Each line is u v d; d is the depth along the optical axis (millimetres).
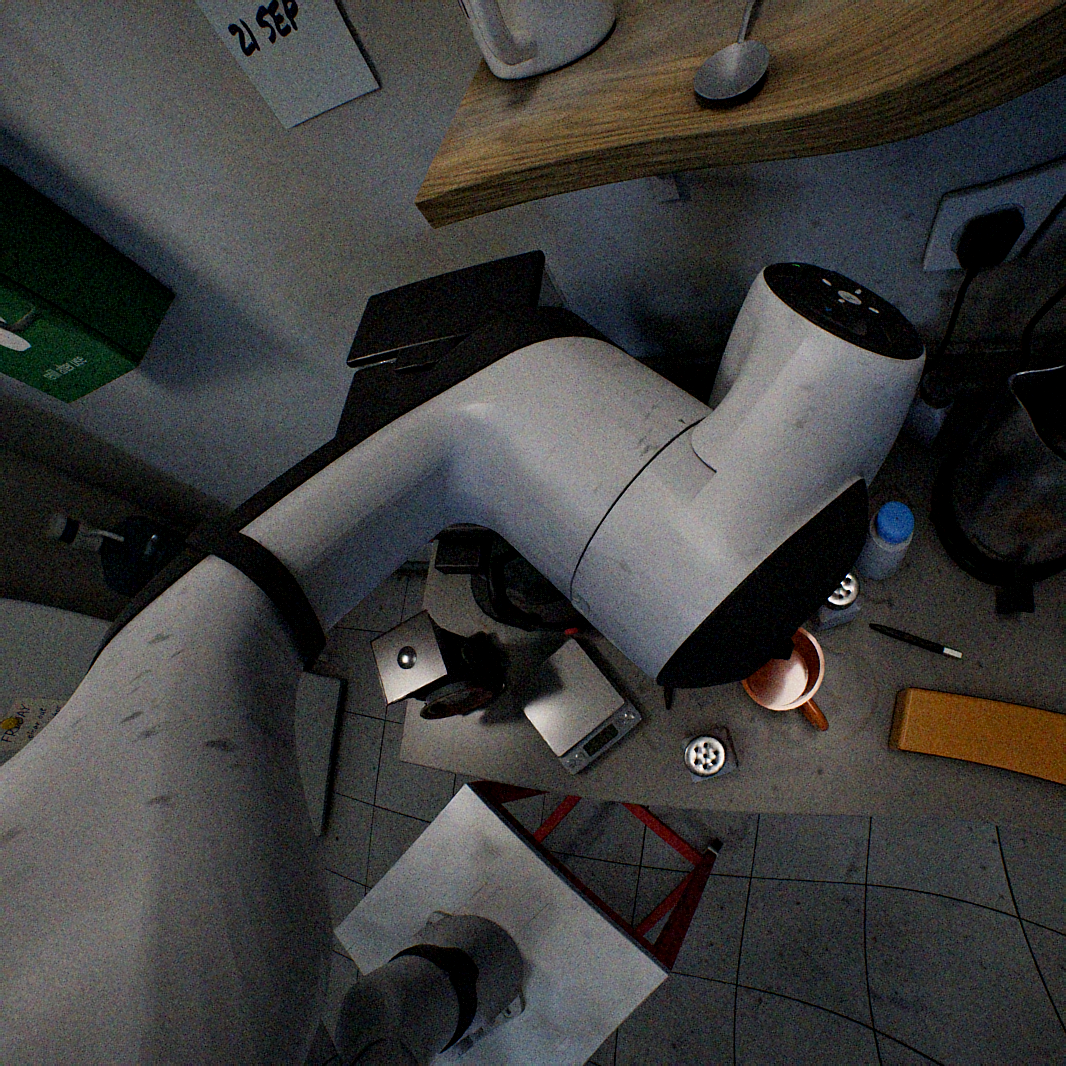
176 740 105
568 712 596
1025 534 390
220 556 146
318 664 1926
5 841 82
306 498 167
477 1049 560
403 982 445
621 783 563
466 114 238
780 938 1079
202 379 810
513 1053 544
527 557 217
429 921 644
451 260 545
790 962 1049
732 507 161
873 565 503
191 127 377
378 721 1744
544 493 190
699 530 162
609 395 188
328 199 461
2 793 90
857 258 446
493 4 173
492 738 638
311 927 109
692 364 644
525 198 210
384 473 183
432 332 437
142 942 76
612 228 480
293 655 172
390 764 1672
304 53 318
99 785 91
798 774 495
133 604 138
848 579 503
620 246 502
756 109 158
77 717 104
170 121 374
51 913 76
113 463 1242
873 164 349
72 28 334
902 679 483
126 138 392
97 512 1470
